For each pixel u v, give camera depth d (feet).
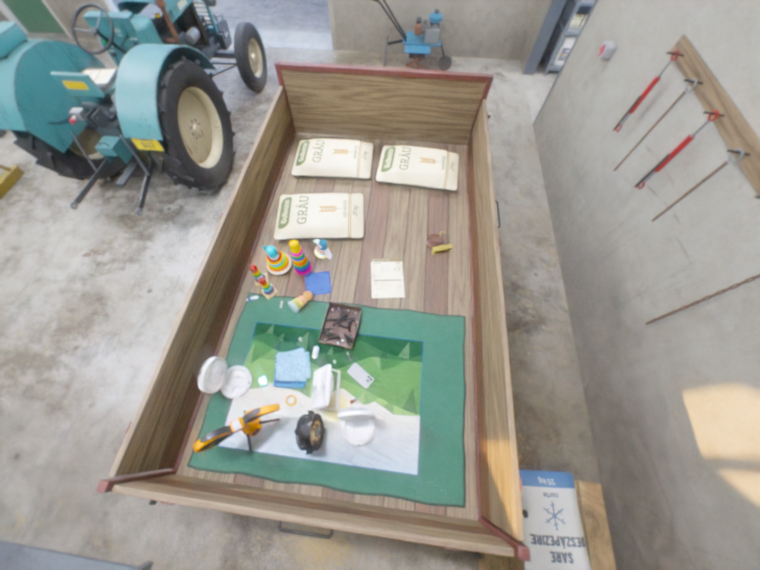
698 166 5.441
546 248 9.924
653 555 5.483
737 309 4.595
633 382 6.361
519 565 5.937
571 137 9.725
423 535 3.395
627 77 7.467
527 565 5.746
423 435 5.050
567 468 7.088
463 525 4.059
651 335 6.052
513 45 14.587
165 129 8.220
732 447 4.460
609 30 8.340
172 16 10.106
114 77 8.611
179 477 4.576
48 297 9.271
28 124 8.306
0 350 8.511
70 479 7.067
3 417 7.698
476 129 7.373
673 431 5.385
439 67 14.593
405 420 5.155
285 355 5.525
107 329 8.776
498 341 4.551
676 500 5.190
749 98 4.714
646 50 6.934
